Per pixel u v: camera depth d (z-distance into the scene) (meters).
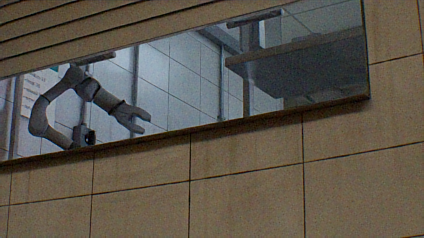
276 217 1.853
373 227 1.713
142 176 2.107
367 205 1.740
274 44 5.492
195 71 4.567
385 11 1.885
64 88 3.003
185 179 2.030
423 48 1.797
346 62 2.512
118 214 2.105
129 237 2.060
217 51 4.823
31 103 3.390
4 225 2.315
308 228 1.799
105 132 3.784
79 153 2.254
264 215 1.872
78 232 2.157
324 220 1.784
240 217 1.906
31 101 3.392
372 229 1.713
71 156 2.266
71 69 3.018
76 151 2.243
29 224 2.263
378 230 1.704
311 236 1.787
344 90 7.116
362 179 1.769
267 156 1.925
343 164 1.808
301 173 1.859
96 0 2.736
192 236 1.959
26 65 2.841
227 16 2.432
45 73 3.504
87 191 2.190
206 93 4.615
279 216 1.850
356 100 1.844
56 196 2.245
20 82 3.299
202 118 4.522
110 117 3.840
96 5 2.727
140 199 2.084
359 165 1.785
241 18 2.429
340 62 2.513
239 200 1.924
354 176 1.783
